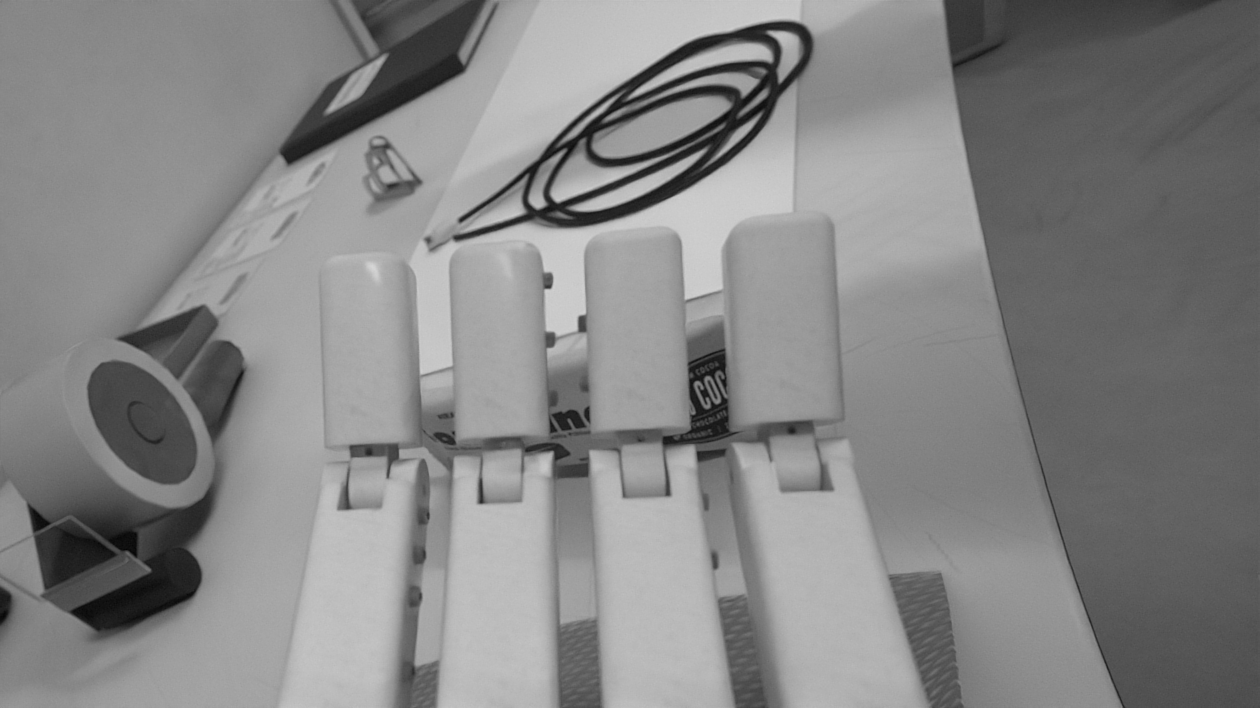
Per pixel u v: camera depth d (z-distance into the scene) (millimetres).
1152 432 1077
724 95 495
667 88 544
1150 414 1094
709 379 271
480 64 836
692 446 111
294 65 1118
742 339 108
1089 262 1304
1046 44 1736
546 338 118
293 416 504
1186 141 1387
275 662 347
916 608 217
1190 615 929
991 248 1422
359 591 102
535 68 727
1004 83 1719
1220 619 919
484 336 112
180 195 909
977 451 247
